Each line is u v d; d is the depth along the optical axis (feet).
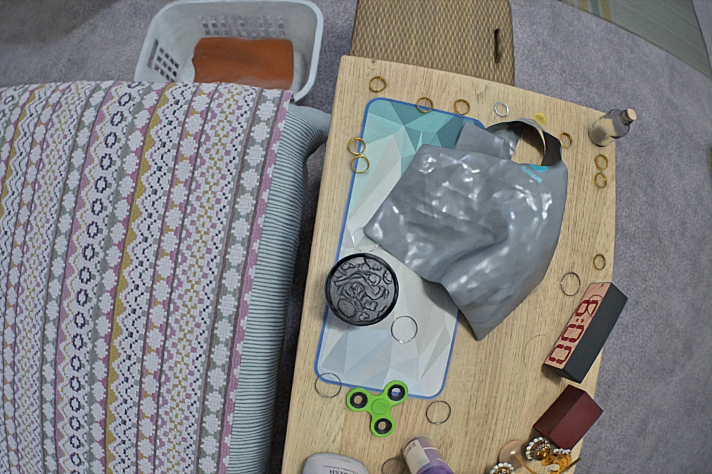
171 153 2.624
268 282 2.706
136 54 4.747
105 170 2.621
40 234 2.606
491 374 1.799
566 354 1.651
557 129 1.891
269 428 2.791
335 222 1.854
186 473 2.488
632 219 4.571
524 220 1.655
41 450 2.471
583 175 1.873
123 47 4.759
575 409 1.619
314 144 3.064
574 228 1.852
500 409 1.786
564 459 1.473
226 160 2.632
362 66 1.913
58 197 2.614
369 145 1.876
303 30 4.316
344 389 1.797
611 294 1.631
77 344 2.543
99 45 4.769
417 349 1.805
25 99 2.697
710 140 4.678
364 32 2.852
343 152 1.879
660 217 4.574
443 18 2.865
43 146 2.622
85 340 2.542
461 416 1.784
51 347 2.544
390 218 1.821
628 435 4.341
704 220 4.573
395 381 1.766
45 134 2.622
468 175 1.747
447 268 1.686
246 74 4.560
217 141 2.636
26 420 2.492
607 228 1.852
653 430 4.337
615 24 4.800
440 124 1.884
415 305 1.820
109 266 2.583
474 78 1.912
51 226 2.607
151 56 4.741
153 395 2.531
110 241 2.599
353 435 1.780
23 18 4.853
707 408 4.338
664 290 4.496
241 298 2.573
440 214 1.784
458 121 1.886
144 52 3.893
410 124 1.884
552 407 1.754
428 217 1.796
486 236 1.724
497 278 1.640
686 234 4.556
